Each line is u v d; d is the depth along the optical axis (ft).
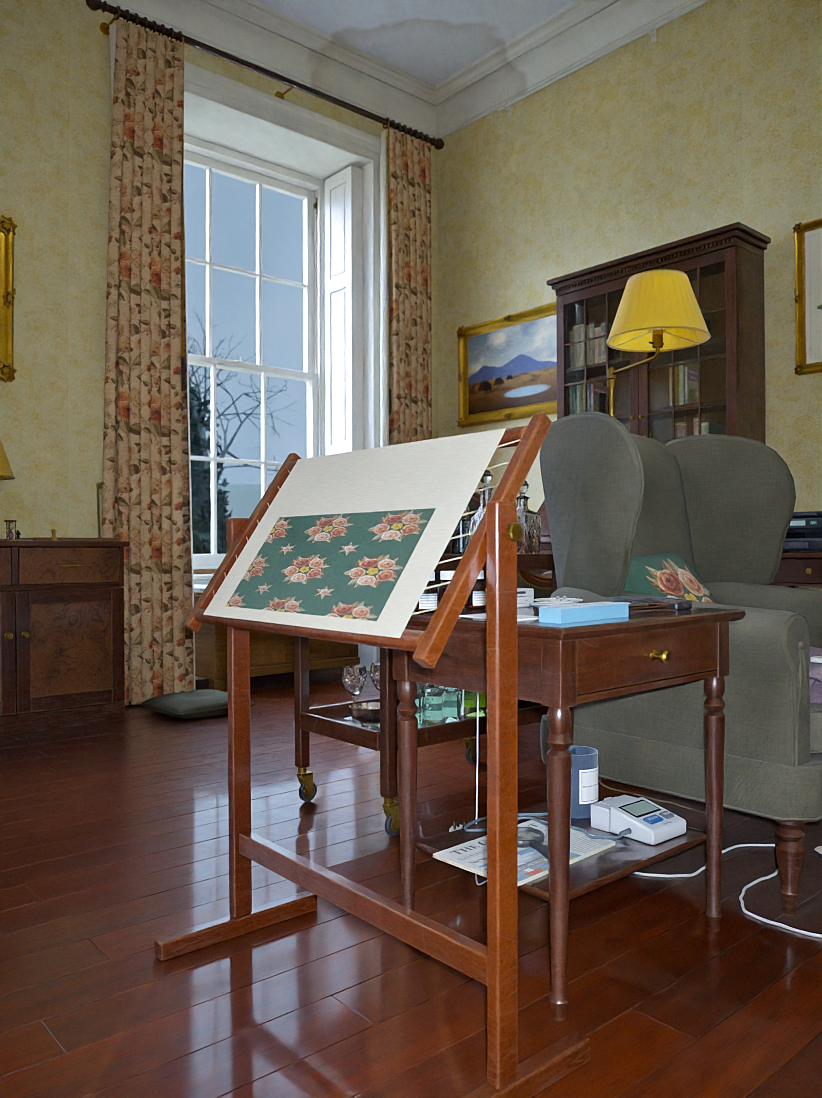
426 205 17.082
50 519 12.849
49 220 12.823
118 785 8.718
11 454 12.480
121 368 13.018
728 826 7.356
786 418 12.393
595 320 14.806
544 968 4.872
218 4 14.162
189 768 9.404
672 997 4.537
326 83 16.103
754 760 5.589
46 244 12.796
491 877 3.595
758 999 4.503
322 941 5.225
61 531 12.957
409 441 16.773
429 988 4.654
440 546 3.778
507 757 3.603
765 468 7.851
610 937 5.259
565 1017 4.336
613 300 14.457
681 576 7.226
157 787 8.645
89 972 4.825
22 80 12.547
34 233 12.680
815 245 11.972
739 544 7.946
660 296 8.092
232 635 5.278
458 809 7.900
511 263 16.481
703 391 13.249
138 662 13.157
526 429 3.902
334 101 15.731
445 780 8.891
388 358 16.510
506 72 16.197
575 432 6.816
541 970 4.849
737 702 5.696
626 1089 3.759
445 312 17.908
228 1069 3.916
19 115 12.524
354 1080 3.836
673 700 6.076
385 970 4.858
